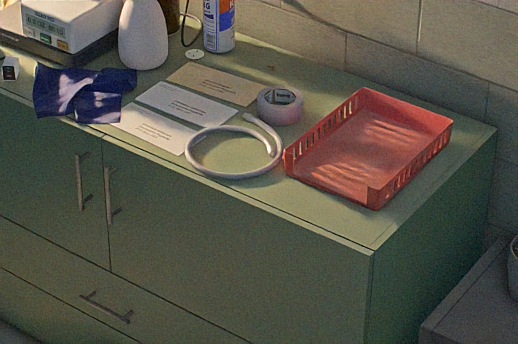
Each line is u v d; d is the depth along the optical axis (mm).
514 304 3036
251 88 3243
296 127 3107
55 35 3282
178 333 3257
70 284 3447
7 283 3644
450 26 3061
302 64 3350
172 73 3307
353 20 3231
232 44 3402
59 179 3248
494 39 3002
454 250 3153
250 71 3318
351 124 3113
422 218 2892
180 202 3003
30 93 3223
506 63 3014
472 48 3053
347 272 2779
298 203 2859
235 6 3449
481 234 3287
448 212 3022
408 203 2862
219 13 3326
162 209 3055
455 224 3092
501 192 3207
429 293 3110
